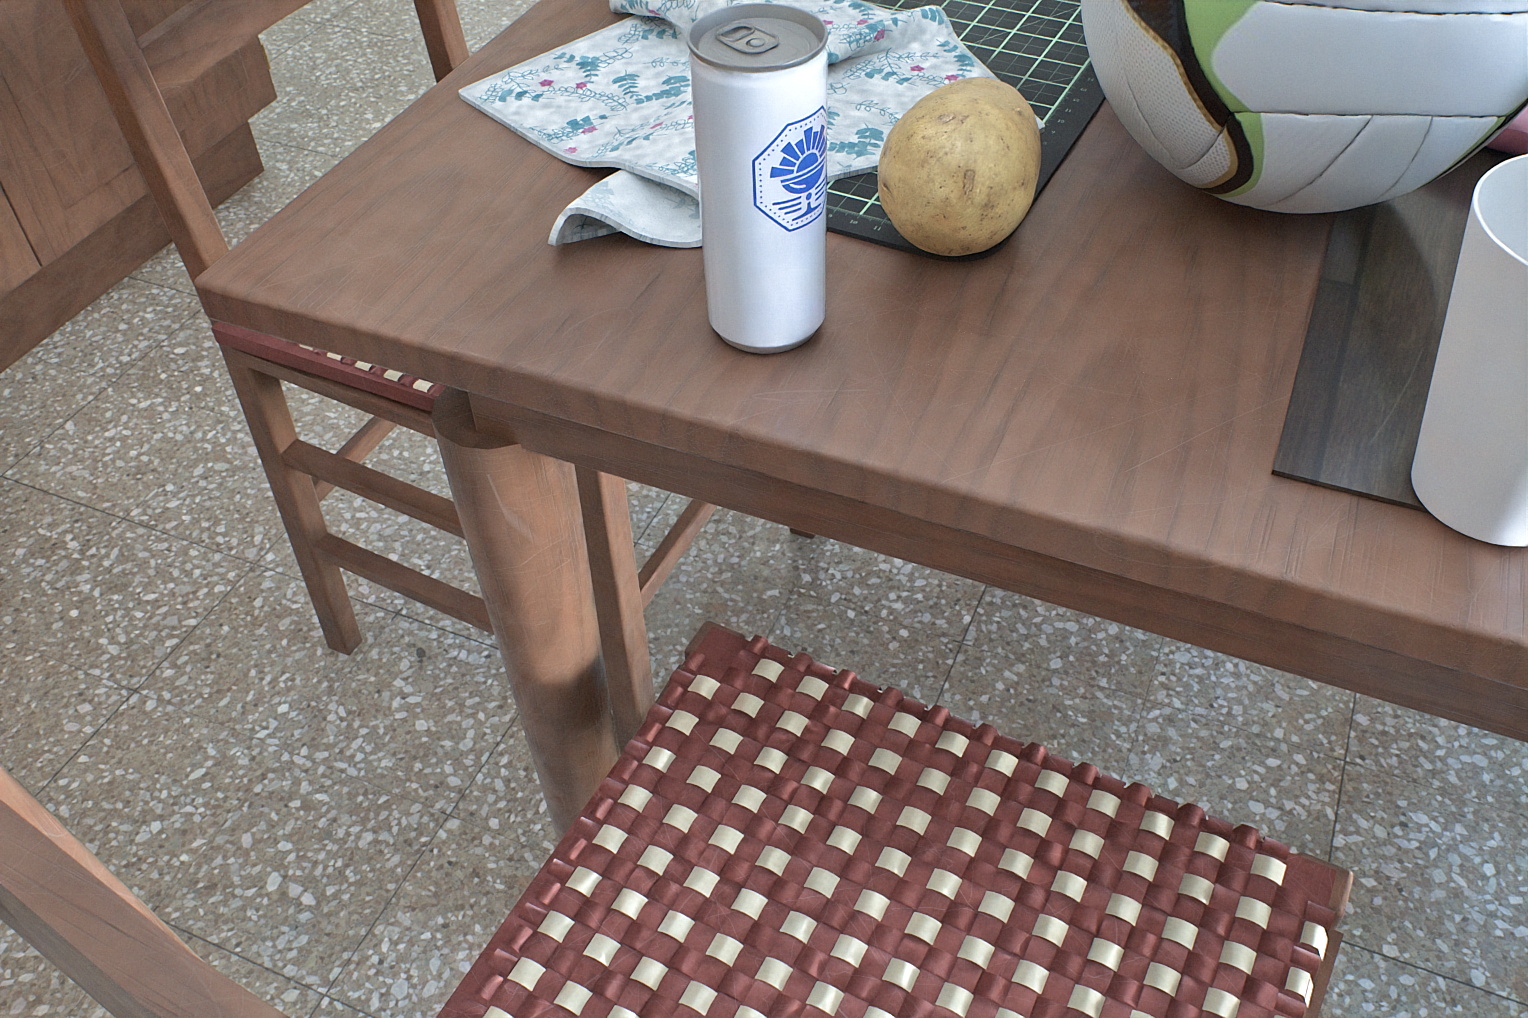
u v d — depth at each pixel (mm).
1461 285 442
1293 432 533
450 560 1556
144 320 1903
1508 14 510
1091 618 1470
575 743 909
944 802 778
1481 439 457
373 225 661
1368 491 508
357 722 1395
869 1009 693
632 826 773
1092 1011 688
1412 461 519
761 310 559
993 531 526
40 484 1665
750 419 551
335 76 2410
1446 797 1299
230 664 1454
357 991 1187
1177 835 758
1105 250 630
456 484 739
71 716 1410
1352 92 524
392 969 1201
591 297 614
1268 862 745
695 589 1515
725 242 540
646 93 738
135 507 1632
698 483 671
